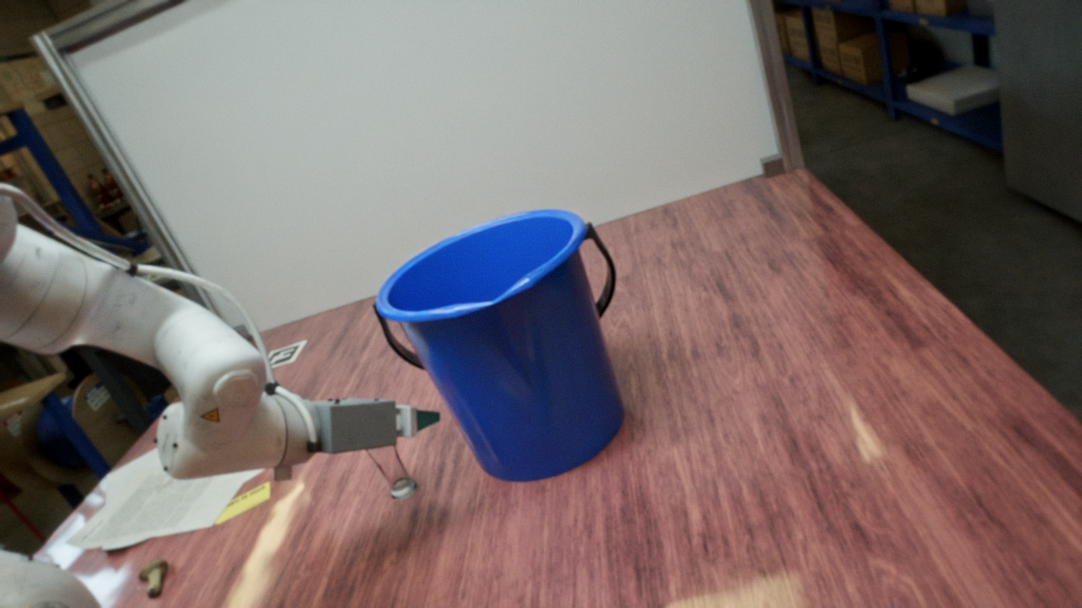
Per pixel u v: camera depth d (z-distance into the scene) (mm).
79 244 555
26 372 4578
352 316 1674
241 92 1546
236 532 1027
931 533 623
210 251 1727
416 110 1537
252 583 907
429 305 971
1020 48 2208
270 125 1575
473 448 917
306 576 881
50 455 2258
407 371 1302
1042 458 650
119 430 2318
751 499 734
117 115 1589
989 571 573
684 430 872
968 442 697
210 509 1110
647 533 745
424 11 1444
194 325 668
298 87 1532
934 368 808
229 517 1069
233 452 675
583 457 882
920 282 969
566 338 821
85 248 565
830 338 930
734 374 937
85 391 2232
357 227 1671
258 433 692
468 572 788
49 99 2112
